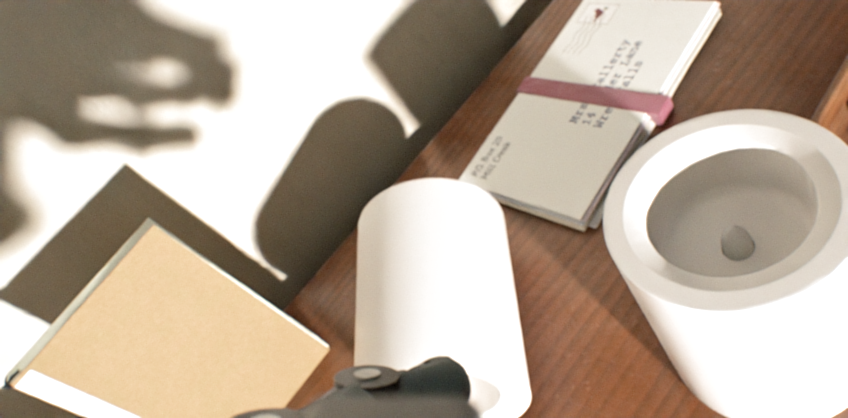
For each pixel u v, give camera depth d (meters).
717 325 0.198
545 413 0.307
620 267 0.215
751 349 0.206
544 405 0.309
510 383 0.276
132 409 0.324
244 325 0.351
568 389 0.308
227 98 0.394
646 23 0.411
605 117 0.382
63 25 0.328
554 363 0.319
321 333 0.407
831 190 0.197
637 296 0.222
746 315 0.189
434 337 0.269
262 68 0.401
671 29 0.397
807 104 0.334
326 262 0.444
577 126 0.389
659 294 0.203
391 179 0.494
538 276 0.353
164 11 0.355
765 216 0.232
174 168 0.389
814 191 0.206
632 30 0.414
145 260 0.305
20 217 0.347
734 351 0.209
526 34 0.481
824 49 0.348
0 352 0.365
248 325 0.353
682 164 0.233
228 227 0.424
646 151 0.238
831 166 0.200
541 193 0.373
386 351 0.273
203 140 0.394
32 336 0.372
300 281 0.475
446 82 0.493
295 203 0.449
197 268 0.323
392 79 0.462
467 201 0.322
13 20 0.315
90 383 0.306
